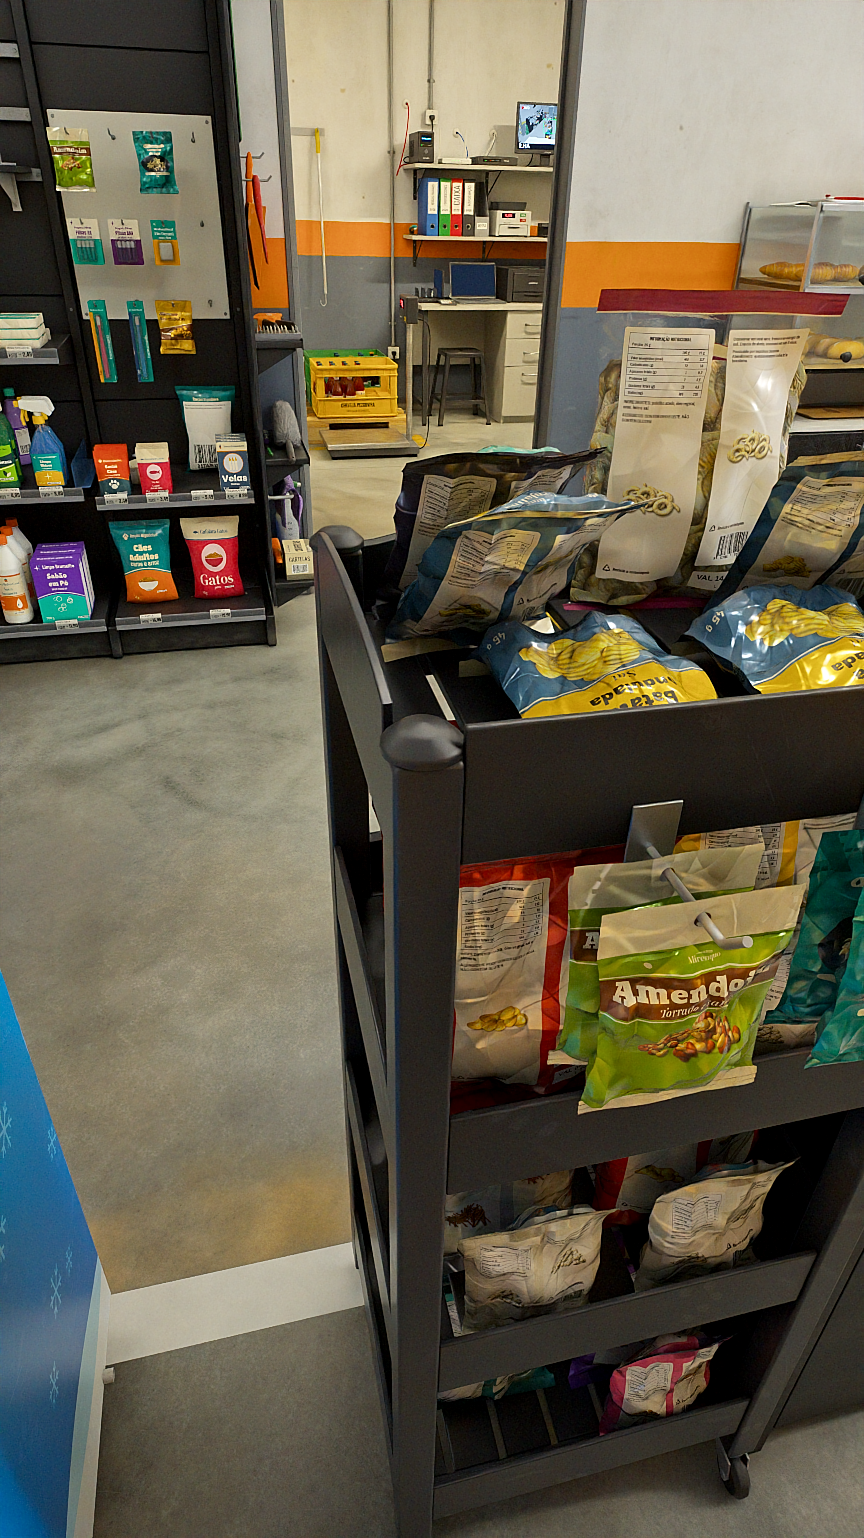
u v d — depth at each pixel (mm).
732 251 3118
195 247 2705
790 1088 630
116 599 3033
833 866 479
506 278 5896
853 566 613
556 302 3080
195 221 2671
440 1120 548
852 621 553
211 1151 1403
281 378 2998
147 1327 1181
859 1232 773
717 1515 1022
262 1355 1155
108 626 2839
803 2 2774
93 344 2785
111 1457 1059
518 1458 944
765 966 443
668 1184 826
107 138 2519
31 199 2559
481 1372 756
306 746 2458
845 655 516
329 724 730
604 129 2831
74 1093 1489
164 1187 1350
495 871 544
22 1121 852
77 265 2661
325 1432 1084
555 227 3019
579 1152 611
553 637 563
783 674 529
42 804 2199
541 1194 789
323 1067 1543
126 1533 998
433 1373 727
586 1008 477
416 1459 810
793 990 522
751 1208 792
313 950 1785
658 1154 811
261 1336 1175
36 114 2443
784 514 581
